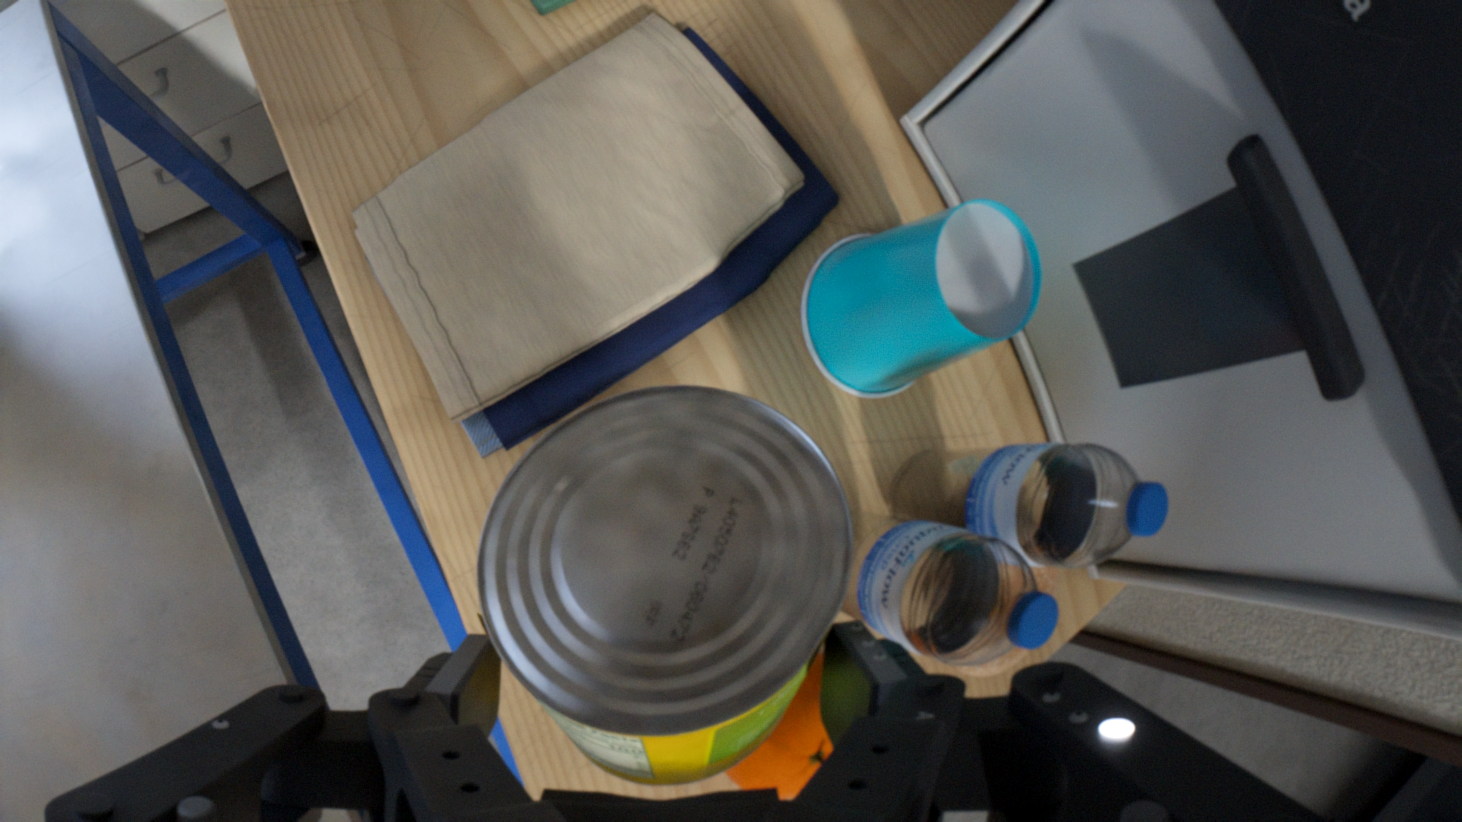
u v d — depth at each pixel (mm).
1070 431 196
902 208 299
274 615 342
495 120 395
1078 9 165
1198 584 92
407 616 982
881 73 330
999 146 235
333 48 461
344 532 1073
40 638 346
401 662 951
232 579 332
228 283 1323
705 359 314
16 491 390
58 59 518
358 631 994
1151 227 142
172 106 965
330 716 97
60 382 411
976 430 238
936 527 166
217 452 407
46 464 391
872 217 305
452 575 314
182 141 778
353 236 407
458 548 319
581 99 375
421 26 446
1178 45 116
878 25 340
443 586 821
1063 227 198
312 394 1189
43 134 491
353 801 84
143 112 690
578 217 350
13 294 447
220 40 874
